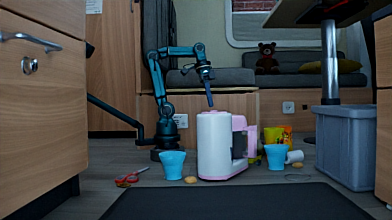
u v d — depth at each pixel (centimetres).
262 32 239.2
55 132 60.0
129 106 185.2
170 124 118.3
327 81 149.5
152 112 144.6
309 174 90.2
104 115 186.2
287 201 67.0
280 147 97.6
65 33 65.6
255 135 95.6
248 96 142.1
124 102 185.3
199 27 241.0
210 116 86.0
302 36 237.9
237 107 142.6
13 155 45.6
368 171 71.2
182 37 242.0
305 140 154.9
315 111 93.6
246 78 143.5
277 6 145.3
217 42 240.7
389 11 56.4
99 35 184.7
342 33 235.4
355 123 71.3
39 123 53.9
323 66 151.1
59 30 62.4
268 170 98.7
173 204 67.7
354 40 221.3
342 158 77.8
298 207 62.9
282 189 76.2
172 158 88.3
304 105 196.4
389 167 58.8
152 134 145.0
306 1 135.7
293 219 56.7
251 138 95.2
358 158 71.2
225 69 144.2
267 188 77.9
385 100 60.3
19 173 47.0
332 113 81.0
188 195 74.0
